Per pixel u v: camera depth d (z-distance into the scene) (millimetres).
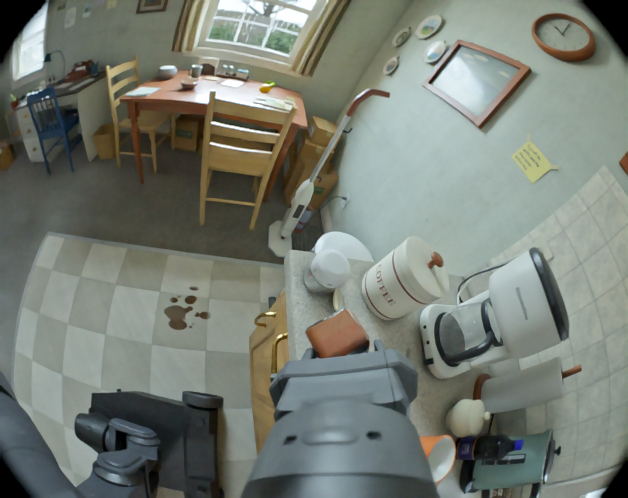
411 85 888
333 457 52
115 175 1153
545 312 172
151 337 851
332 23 900
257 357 750
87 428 273
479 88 503
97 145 1082
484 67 444
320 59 1271
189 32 768
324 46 1123
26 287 446
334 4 750
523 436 200
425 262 319
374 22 943
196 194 1420
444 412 321
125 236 1019
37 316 457
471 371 414
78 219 860
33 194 621
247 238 1422
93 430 286
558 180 303
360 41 1117
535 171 375
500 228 512
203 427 606
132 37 608
